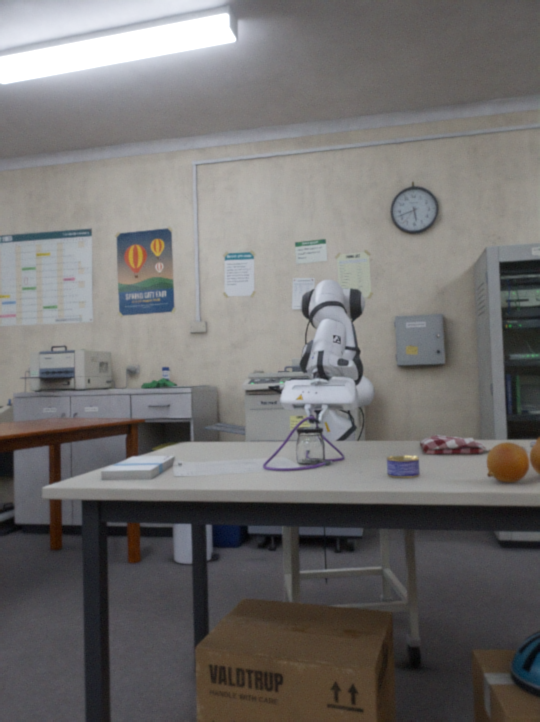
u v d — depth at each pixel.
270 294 3.961
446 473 1.239
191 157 4.108
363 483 1.155
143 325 4.143
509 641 2.056
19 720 1.666
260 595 2.559
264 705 1.374
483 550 3.099
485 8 2.715
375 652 1.377
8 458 4.167
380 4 2.662
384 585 2.253
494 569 2.800
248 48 2.986
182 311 4.087
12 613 2.443
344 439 2.045
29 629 2.279
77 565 3.055
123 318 4.176
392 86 3.430
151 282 4.136
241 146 4.036
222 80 3.300
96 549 1.246
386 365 3.788
